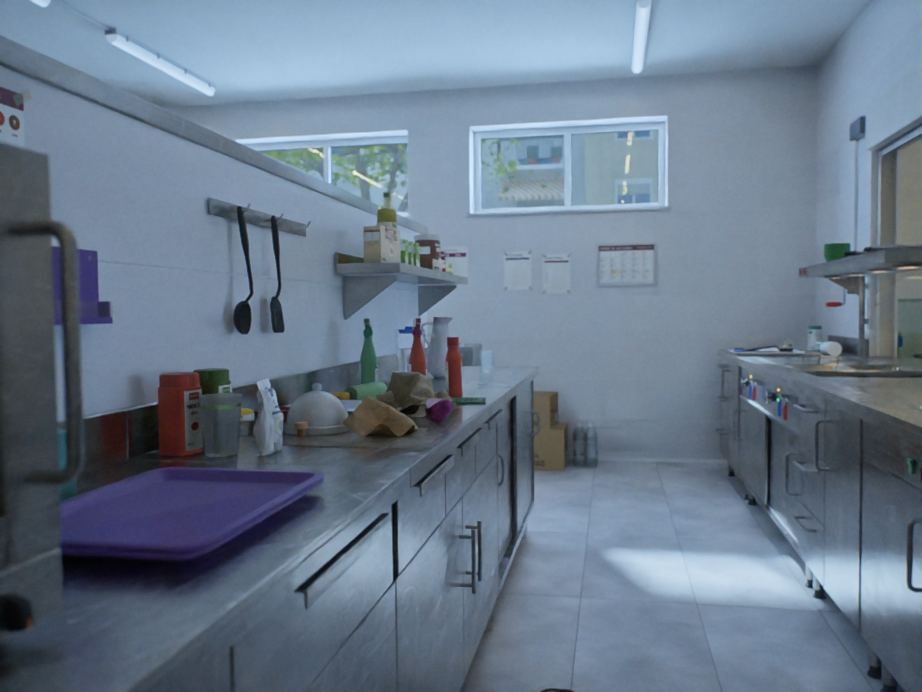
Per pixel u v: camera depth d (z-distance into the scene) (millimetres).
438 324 3326
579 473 5479
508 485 3216
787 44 5119
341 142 6430
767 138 5647
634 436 5915
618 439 5938
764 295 5697
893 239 4410
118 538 946
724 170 5712
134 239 1596
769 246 5676
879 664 2402
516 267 6023
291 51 5149
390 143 6382
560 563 3533
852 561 2431
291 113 6317
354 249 2963
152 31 4759
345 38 4917
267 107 6353
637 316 5873
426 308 3905
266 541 969
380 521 1233
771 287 5686
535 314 6016
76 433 657
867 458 2298
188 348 1798
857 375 3434
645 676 2436
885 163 4401
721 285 5750
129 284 1579
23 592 658
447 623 1882
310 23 4656
